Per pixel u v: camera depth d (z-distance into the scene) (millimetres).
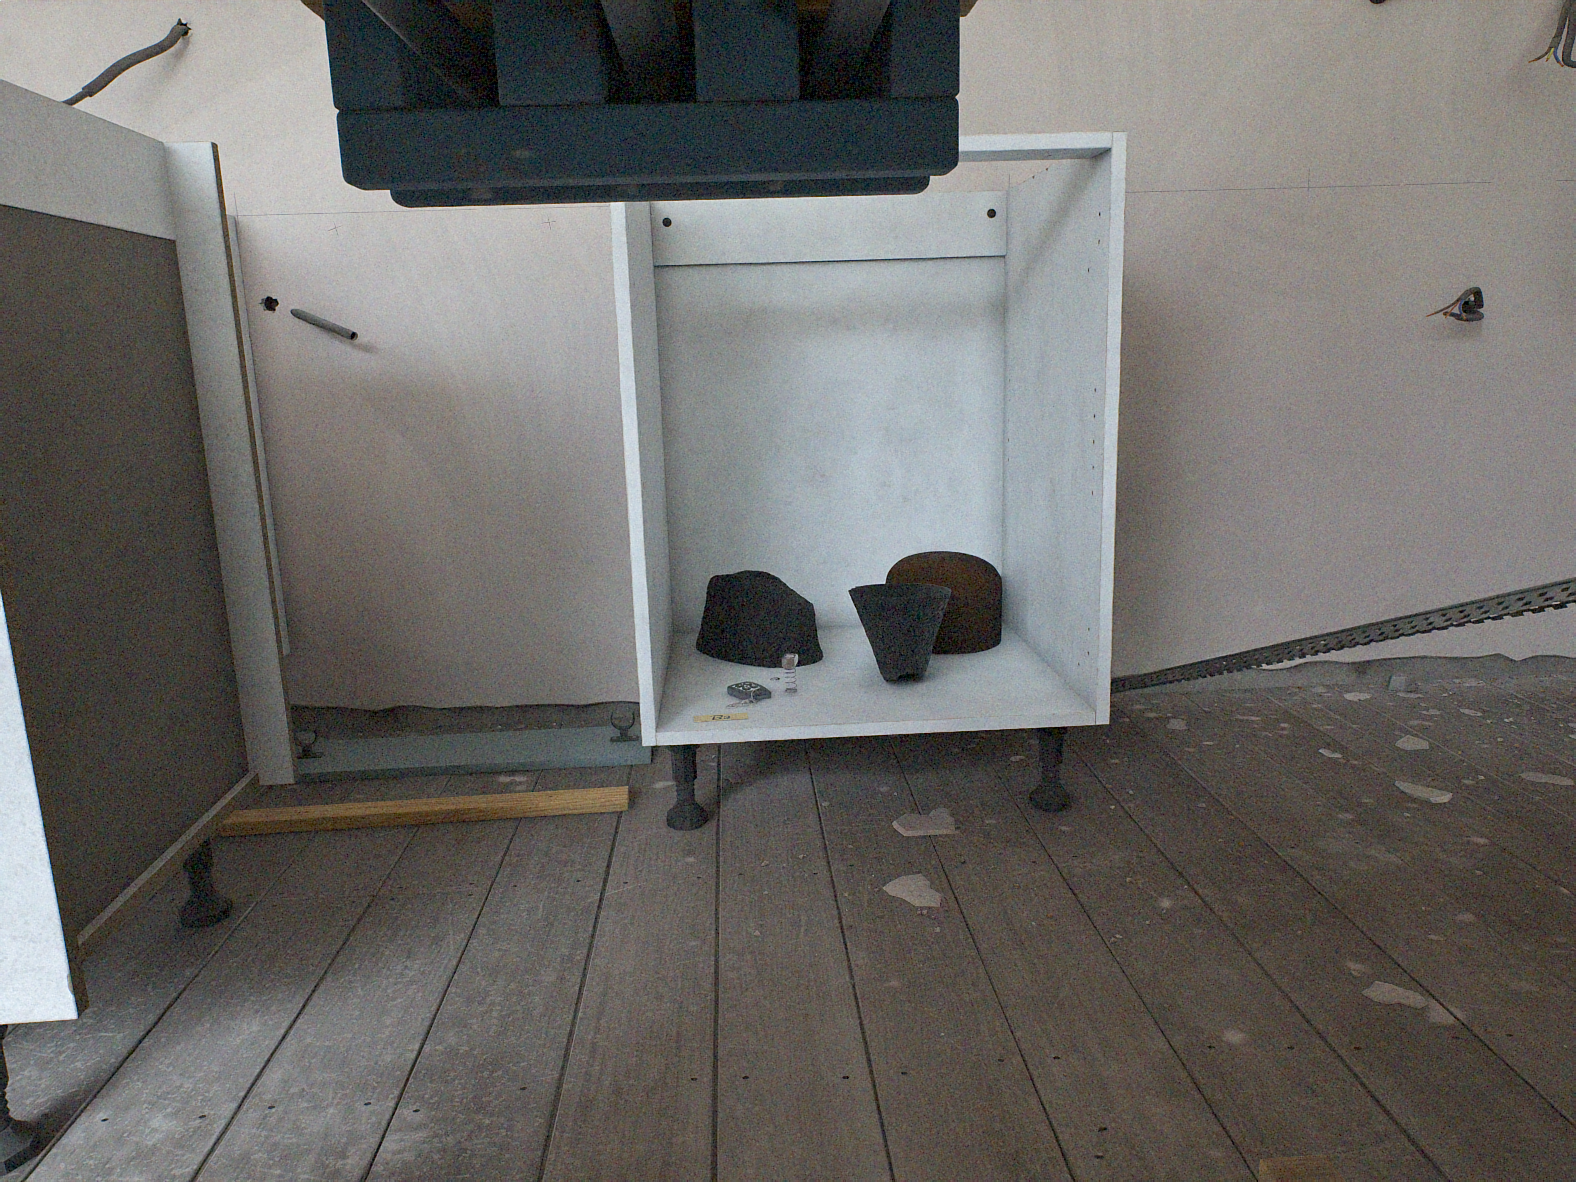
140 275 1124
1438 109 1858
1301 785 1618
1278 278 1902
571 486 1914
